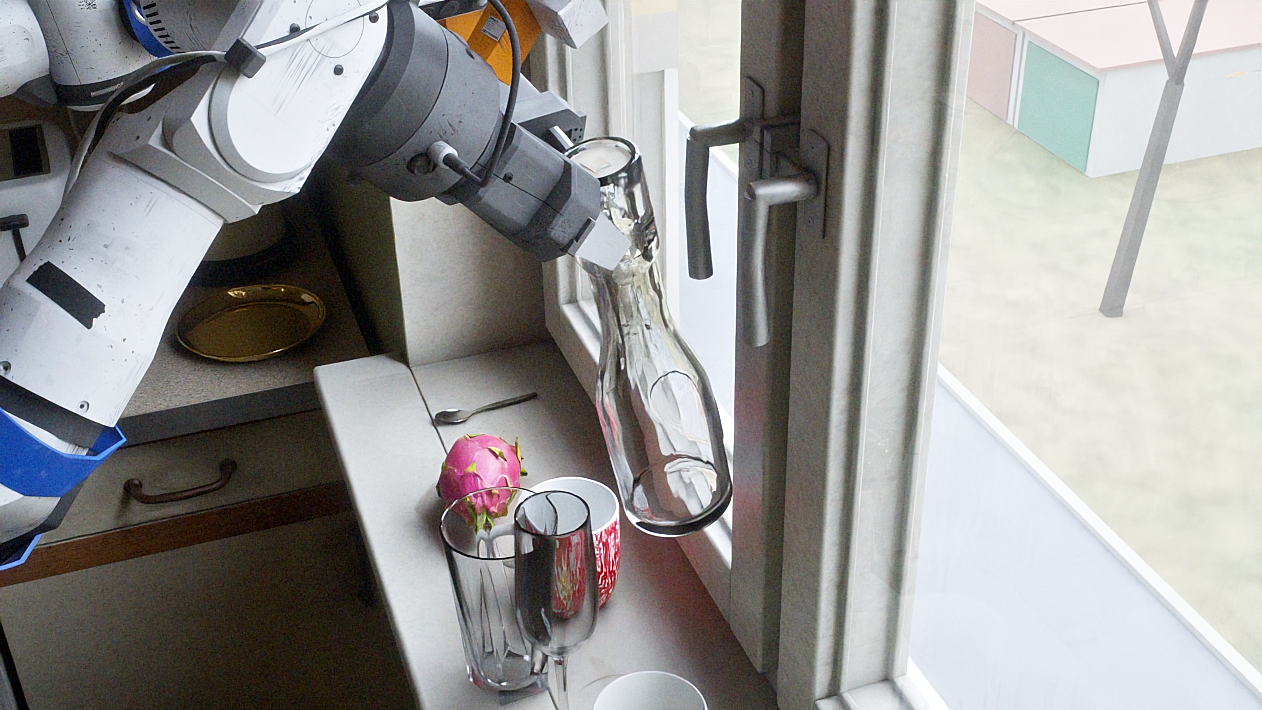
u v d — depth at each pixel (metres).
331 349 1.766
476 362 1.595
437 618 1.242
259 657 1.926
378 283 1.704
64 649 1.820
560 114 1.006
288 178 0.666
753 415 1.015
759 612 1.084
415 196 0.765
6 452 0.626
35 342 0.633
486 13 0.783
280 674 1.951
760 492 1.031
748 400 1.019
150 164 0.644
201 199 0.658
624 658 1.196
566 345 1.495
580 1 0.747
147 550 1.789
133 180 0.648
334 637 1.952
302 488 1.822
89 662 1.841
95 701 1.873
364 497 1.390
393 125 0.716
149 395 1.686
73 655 1.828
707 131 0.898
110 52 1.172
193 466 1.755
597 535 1.190
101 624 1.820
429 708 1.152
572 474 1.415
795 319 0.912
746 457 1.045
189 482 1.764
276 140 0.651
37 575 1.755
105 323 0.643
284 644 1.930
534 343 1.627
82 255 0.642
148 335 0.662
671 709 1.064
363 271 1.825
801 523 0.968
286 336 1.791
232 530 1.816
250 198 0.667
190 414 1.673
